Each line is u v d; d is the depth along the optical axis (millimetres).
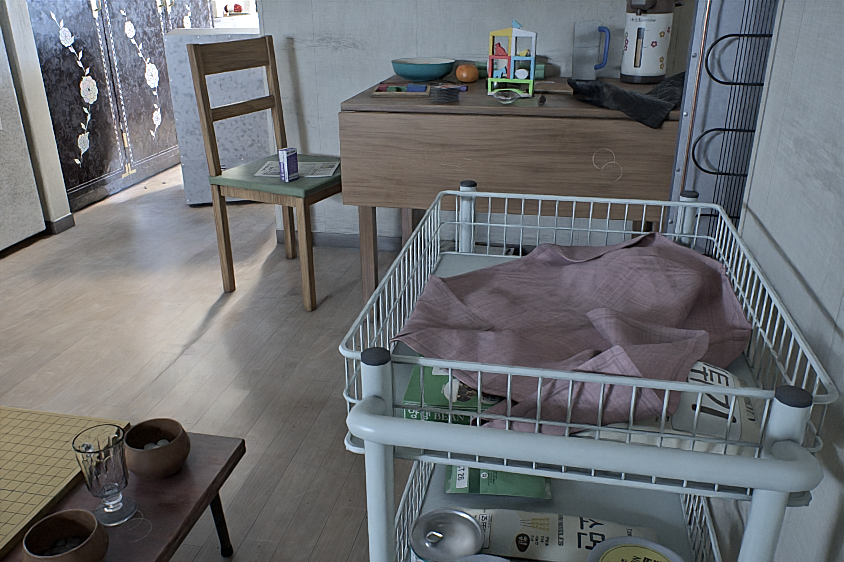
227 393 1980
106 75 3644
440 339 646
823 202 619
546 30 2561
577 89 2053
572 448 414
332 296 2583
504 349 625
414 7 2623
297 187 2307
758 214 820
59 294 2619
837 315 570
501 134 1986
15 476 1243
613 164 1955
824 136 629
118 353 2198
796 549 622
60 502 1205
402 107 2040
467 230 925
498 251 2761
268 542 1452
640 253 811
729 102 1308
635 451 408
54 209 3224
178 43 3302
